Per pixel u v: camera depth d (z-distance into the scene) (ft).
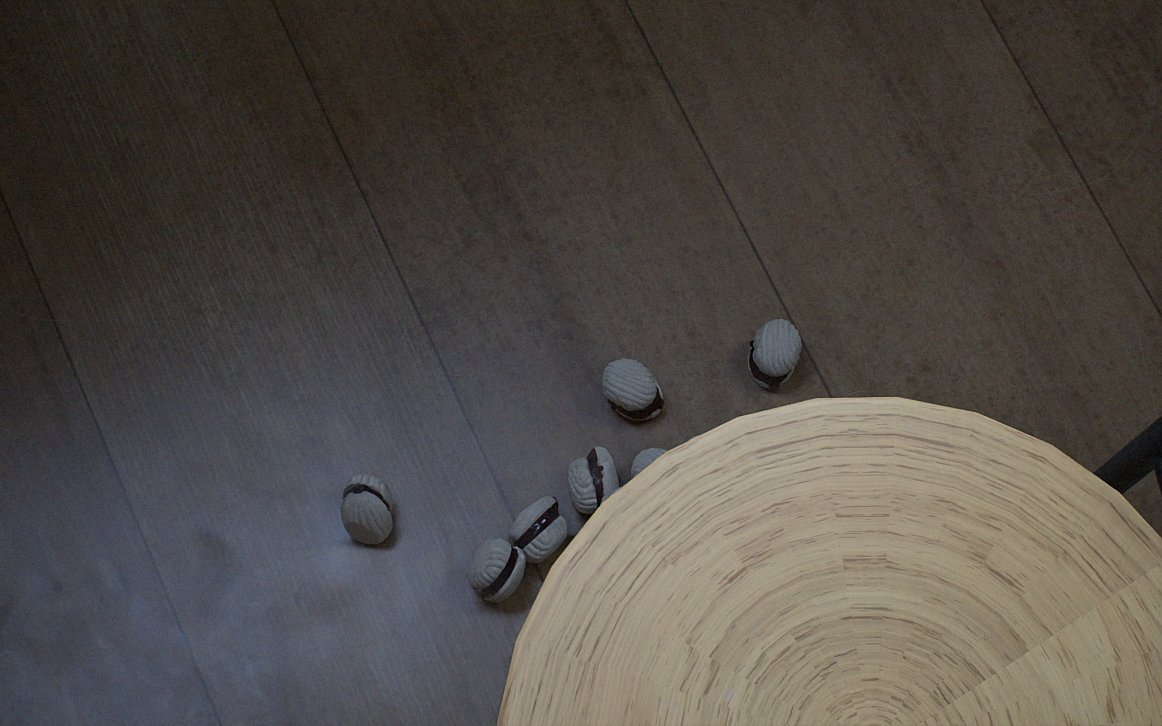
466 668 5.932
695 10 6.478
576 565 3.819
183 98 6.428
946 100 6.381
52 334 6.227
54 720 5.913
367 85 6.429
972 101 6.379
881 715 3.735
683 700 3.749
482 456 6.101
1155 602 3.782
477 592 5.991
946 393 6.128
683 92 6.404
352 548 6.033
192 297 6.251
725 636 3.779
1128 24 6.439
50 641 5.974
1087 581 3.795
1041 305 6.196
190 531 6.055
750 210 6.295
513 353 6.185
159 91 6.436
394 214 6.312
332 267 6.269
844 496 3.846
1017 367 6.146
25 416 6.159
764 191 6.311
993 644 3.766
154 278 6.269
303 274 6.264
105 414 6.156
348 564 6.020
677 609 3.794
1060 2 6.463
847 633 3.777
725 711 3.742
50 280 6.273
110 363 6.199
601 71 6.428
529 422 6.126
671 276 6.242
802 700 3.745
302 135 6.387
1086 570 3.800
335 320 6.223
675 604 3.797
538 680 3.763
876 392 6.132
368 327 6.215
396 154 6.365
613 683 3.759
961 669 3.755
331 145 6.377
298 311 6.233
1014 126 6.354
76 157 6.381
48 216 6.330
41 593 6.013
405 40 6.468
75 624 5.987
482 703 5.904
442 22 6.482
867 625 3.780
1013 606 3.785
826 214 6.287
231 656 5.953
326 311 6.231
